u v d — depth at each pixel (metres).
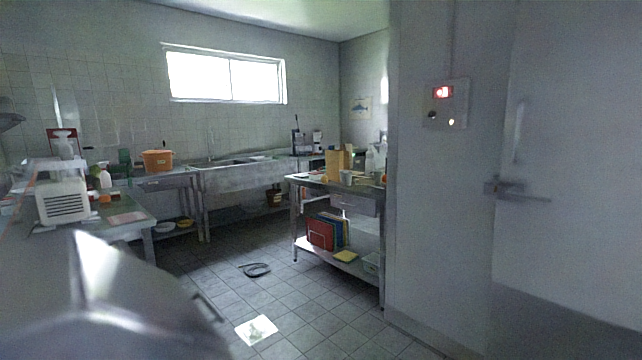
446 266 1.722
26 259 0.682
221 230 4.039
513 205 1.335
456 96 1.478
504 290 1.421
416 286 1.901
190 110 3.959
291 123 5.044
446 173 1.634
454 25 1.488
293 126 5.080
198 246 3.532
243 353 1.870
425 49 1.616
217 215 4.043
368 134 5.321
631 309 1.109
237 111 4.388
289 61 4.859
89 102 3.278
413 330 1.968
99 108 3.340
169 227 3.378
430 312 1.854
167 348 0.579
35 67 2.983
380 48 4.860
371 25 4.576
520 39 1.225
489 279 1.552
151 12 3.542
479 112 1.462
